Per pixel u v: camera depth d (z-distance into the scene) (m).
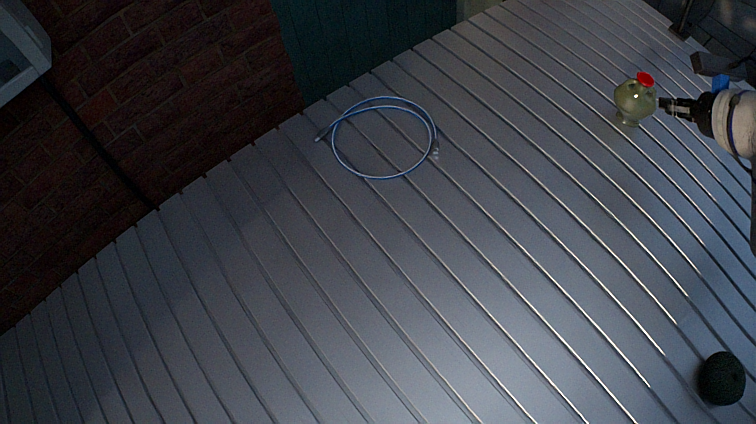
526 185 0.733
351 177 0.770
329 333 0.638
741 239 0.632
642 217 0.681
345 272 0.684
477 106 0.827
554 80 0.857
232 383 0.608
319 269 0.690
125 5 0.754
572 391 0.559
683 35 0.911
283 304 0.679
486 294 0.647
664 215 0.678
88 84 0.819
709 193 0.689
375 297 0.664
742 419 0.481
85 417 0.578
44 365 0.626
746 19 2.234
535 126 0.794
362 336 0.632
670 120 0.781
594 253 0.660
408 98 0.851
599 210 0.697
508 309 0.632
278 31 1.090
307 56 1.537
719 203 0.675
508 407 0.561
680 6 1.644
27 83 0.589
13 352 0.641
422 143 0.794
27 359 0.633
